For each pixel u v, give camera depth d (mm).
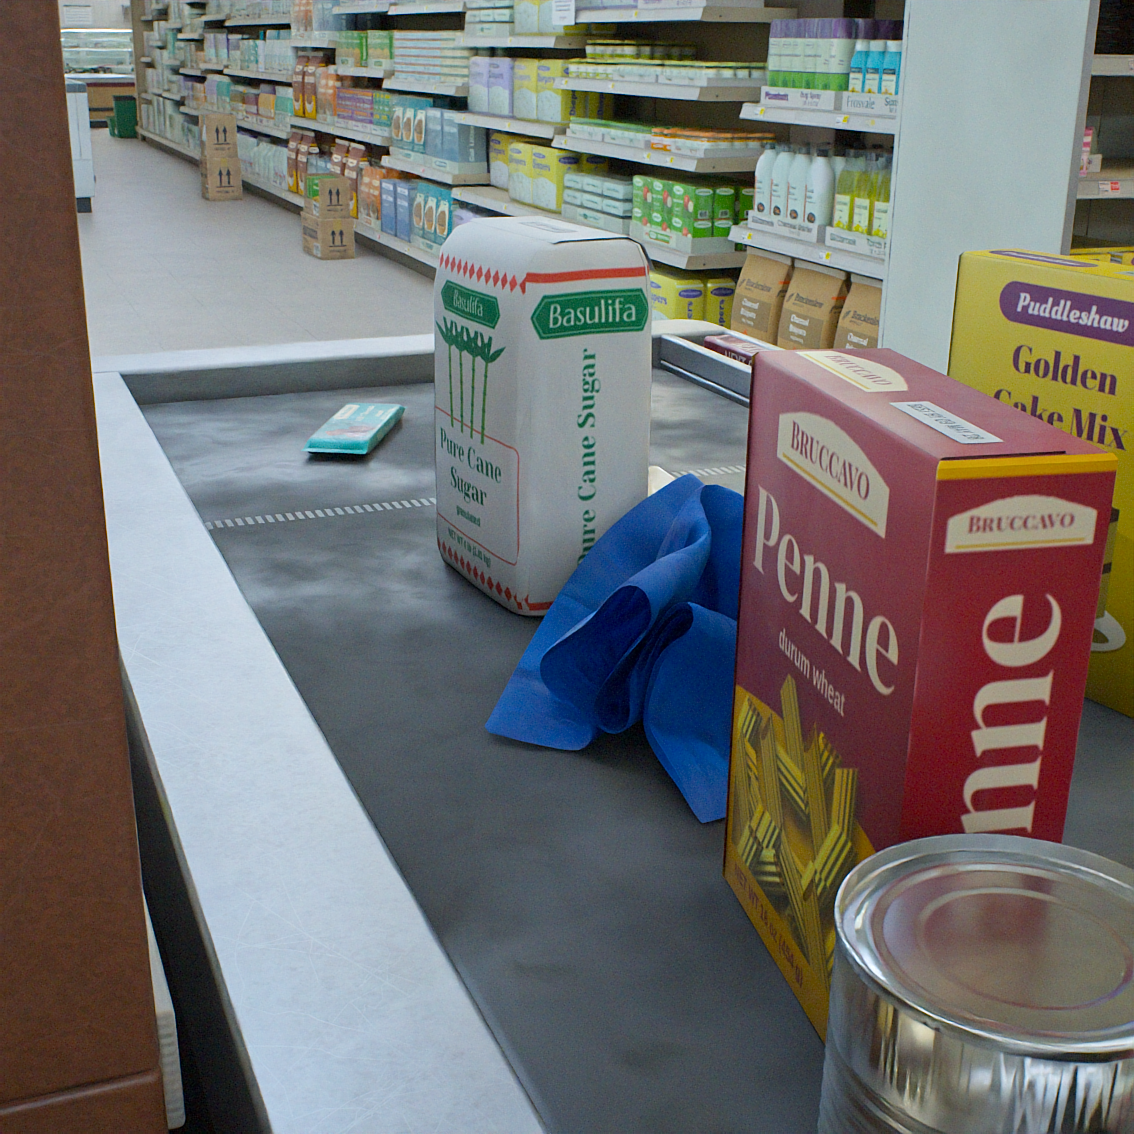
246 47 11259
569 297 699
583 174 5686
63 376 298
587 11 5288
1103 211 3804
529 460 717
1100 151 3740
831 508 400
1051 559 350
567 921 491
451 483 790
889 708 371
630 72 5114
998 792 370
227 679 610
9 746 318
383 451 1048
